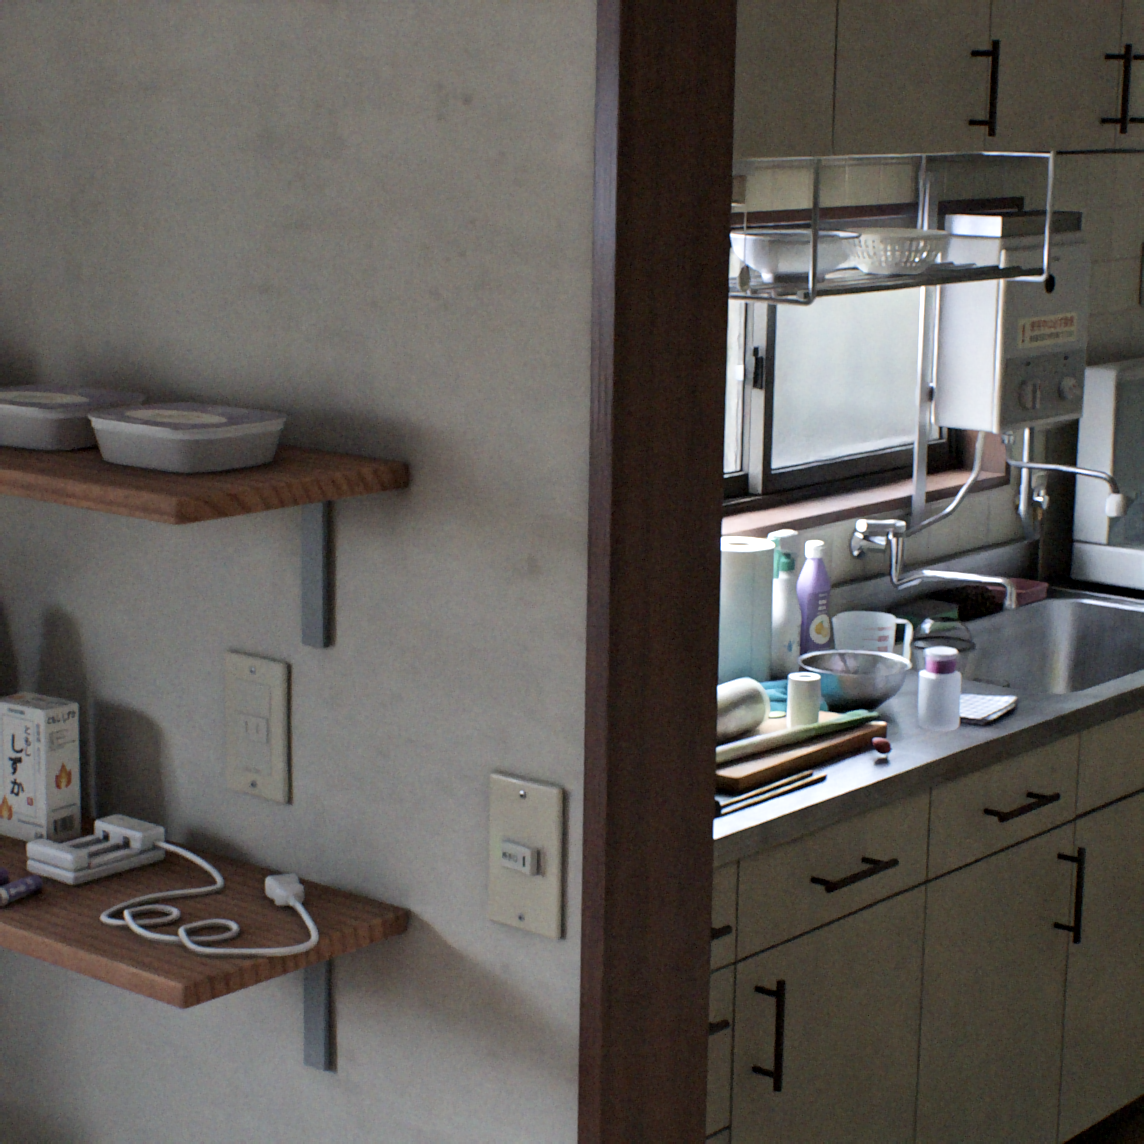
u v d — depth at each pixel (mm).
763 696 3653
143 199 2152
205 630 2180
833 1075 3535
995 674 4602
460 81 1916
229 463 1940
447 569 1994
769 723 3712
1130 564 4762
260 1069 2216
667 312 1891
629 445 1879
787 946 3402
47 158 2221
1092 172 4840
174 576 2195
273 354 2081
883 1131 3659
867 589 4402
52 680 2319
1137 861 4156
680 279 1898
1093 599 4730
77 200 2205
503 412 1935
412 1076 2099
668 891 1993
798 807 3361
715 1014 3295
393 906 2075
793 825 3351
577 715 1932
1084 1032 4097
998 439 4742
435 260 1957
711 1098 3315
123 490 1855
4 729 2225
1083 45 4064
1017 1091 3951
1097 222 4881
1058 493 4911
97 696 2282
